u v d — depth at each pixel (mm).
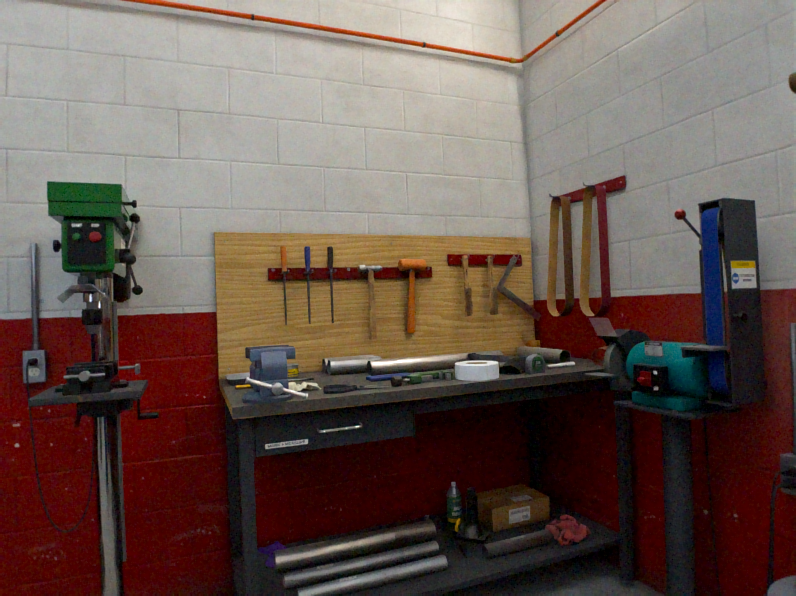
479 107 2619
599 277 2262
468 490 2155
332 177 2318
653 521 2017
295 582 1799
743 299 1464
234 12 2132
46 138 1906
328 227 2303
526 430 2655
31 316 1870
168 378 2037
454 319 2497
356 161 2363
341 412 1628
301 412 1581
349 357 2209
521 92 2720
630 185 2087
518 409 2641
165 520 2013
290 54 2266
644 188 2022
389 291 2377
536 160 2646
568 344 2461
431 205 2497
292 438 1568
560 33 2379
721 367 1455
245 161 2178
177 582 2019
